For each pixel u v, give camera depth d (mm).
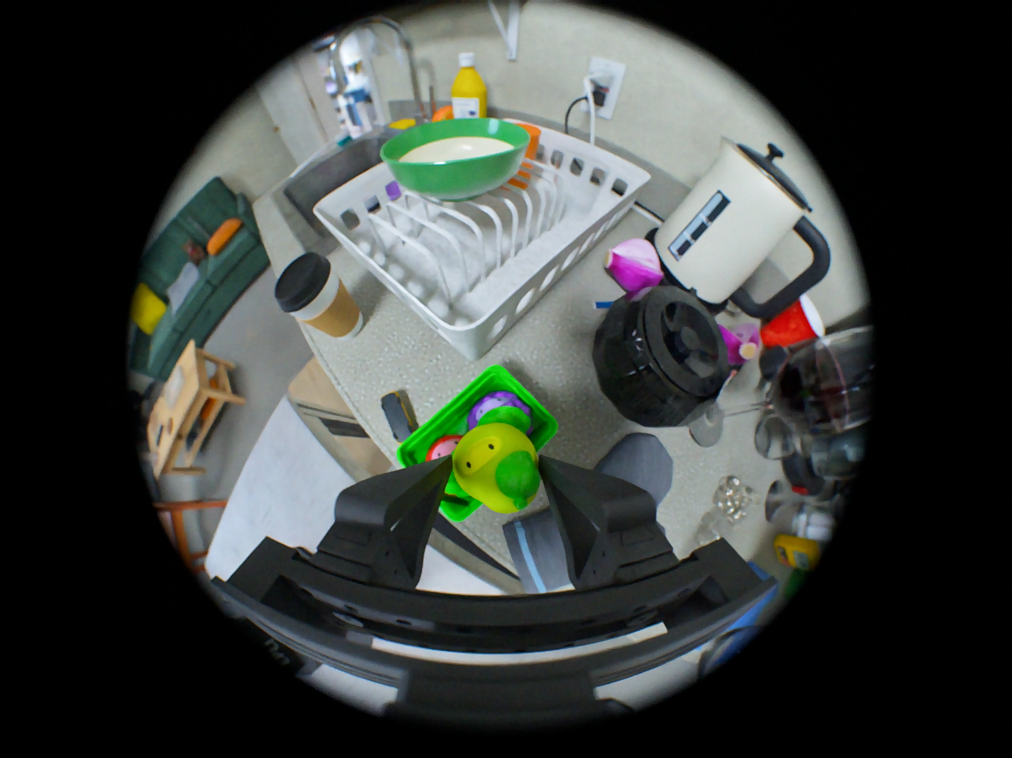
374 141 513
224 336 1223
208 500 771
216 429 967
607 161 277
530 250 297
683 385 148
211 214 930
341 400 1112
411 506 75
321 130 868
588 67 201
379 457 1027
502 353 250
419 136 186
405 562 72
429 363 244
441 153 214
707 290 236
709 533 178
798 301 188
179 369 654
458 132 199
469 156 221
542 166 249
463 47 248
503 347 252
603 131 301
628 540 52
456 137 204
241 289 1303
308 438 250
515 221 233
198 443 790
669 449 217
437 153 213
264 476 224
